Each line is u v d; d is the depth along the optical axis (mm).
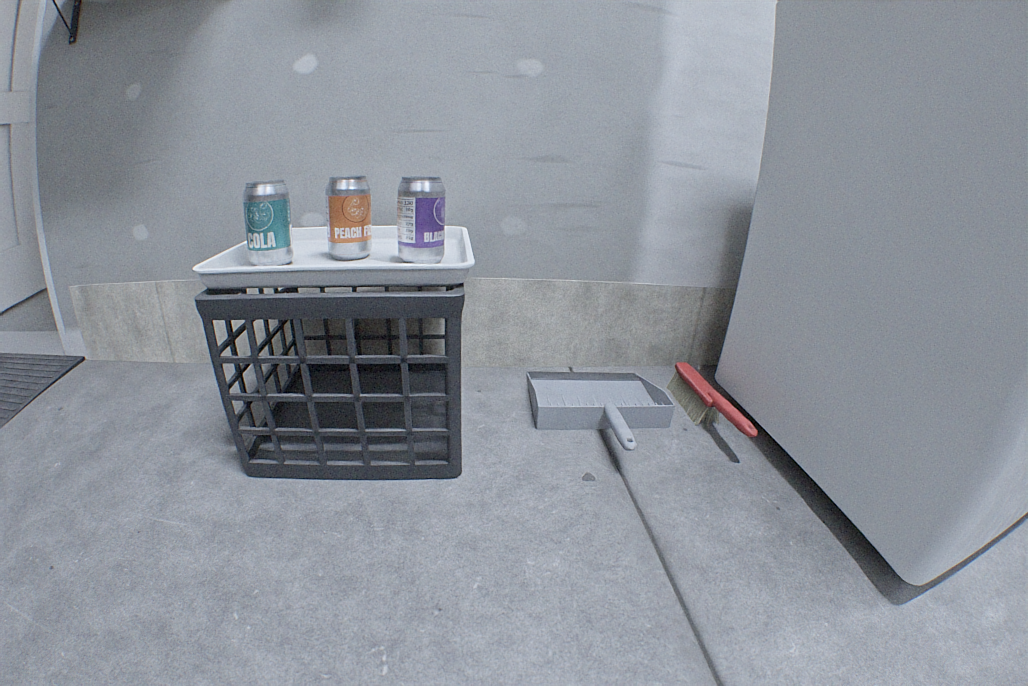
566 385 870
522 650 363
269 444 602
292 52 618
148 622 298
